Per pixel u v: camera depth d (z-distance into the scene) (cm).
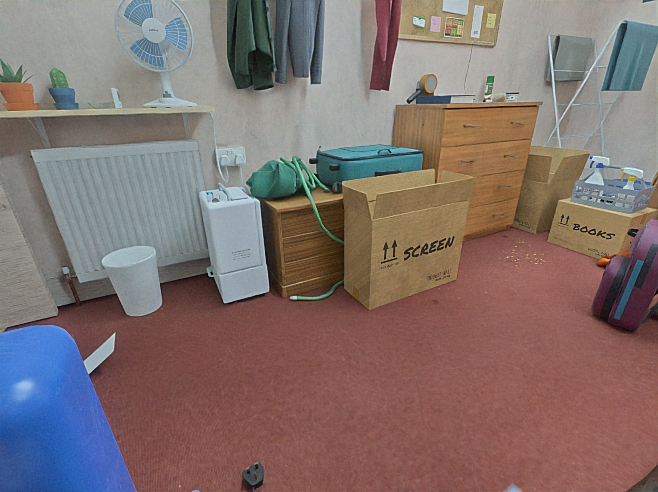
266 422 95.4
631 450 85.7
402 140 200.6
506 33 221.8
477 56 217.4
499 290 159.2
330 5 164.0
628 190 173.2
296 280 157.0
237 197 139.4
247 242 143.6
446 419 95.1
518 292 157.2
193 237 164.0
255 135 169.5
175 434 92.5
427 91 196.8
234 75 149.6
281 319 141.1
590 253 191.3
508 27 220.8
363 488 78.5
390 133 207.2
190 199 156.7
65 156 129.3
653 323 133.7
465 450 86.6
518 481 79.3
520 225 233.6
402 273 148.2
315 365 115.8
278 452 87.1
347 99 185.9
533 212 223.4
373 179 151.2
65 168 130.7
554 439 88.9
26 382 27.0
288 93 169.7
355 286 152.8
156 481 80.9
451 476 80.6
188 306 151.7
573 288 159.6
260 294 158.8
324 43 169.2
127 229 149.1
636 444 87.2
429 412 97.4
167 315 145.5
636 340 124.5
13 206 127.7
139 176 143.9
